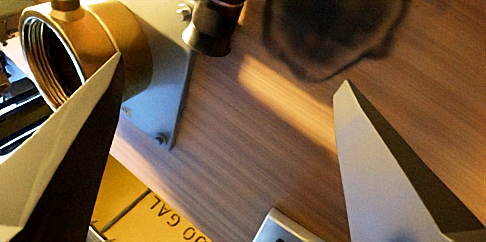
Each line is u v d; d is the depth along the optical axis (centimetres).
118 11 20.6
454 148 14.1
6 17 27.8
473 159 13.8
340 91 10.4
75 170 6.6
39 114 201.9
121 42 20.0
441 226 6.4
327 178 19.6
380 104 15.3
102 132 7.9
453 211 6.7
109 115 8.2
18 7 28.7
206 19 15.5
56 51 22.8
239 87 20.1
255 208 25.5
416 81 13.8
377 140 8.3
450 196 7.1
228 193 26.7
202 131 24.5
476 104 12.7
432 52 12.8
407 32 13.0
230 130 22.6
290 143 19.9
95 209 135.4
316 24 15.1
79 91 7.3
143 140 30.6
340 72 15.7
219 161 25.2
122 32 20.1
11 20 28.7
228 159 24.4
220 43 16.6
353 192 9.5
